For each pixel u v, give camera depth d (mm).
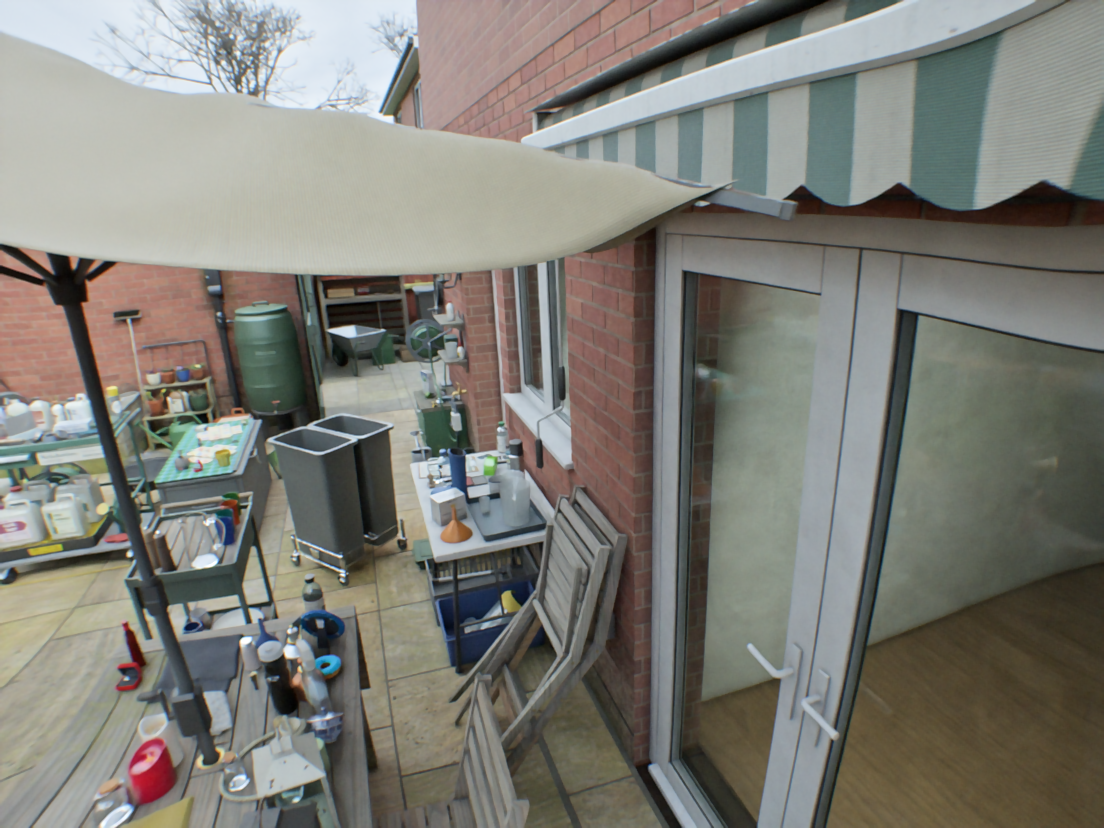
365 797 1526
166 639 1481
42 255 5500
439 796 2339
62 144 726
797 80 808
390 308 9737
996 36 559
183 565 2505
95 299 5736
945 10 588
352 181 685
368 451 3748
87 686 2917
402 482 5151
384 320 9884
